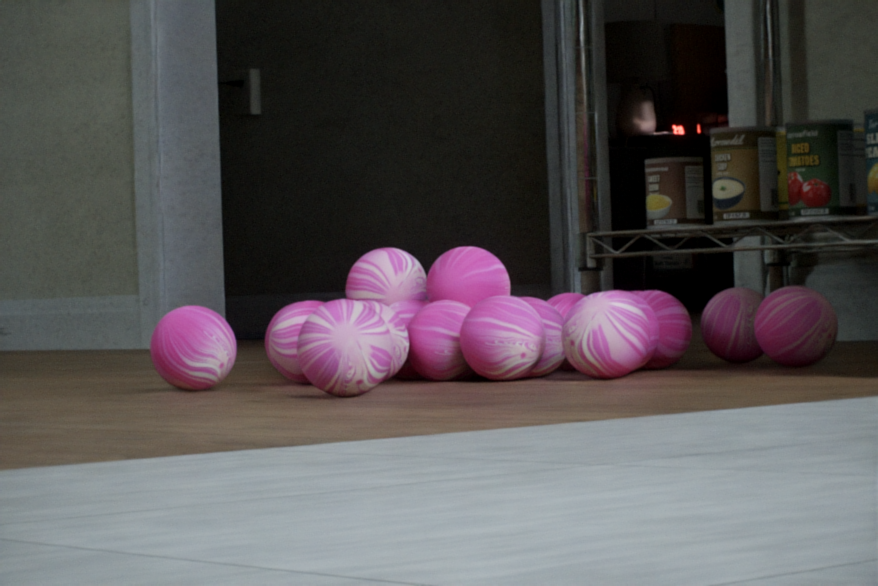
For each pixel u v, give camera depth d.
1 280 4.475
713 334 2.164
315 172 5.950
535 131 5.340
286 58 6.028
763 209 2.643
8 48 4.434
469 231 5.518
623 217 5.589
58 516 0.802
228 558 0.651
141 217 4.083
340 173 5.875
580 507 0.770
